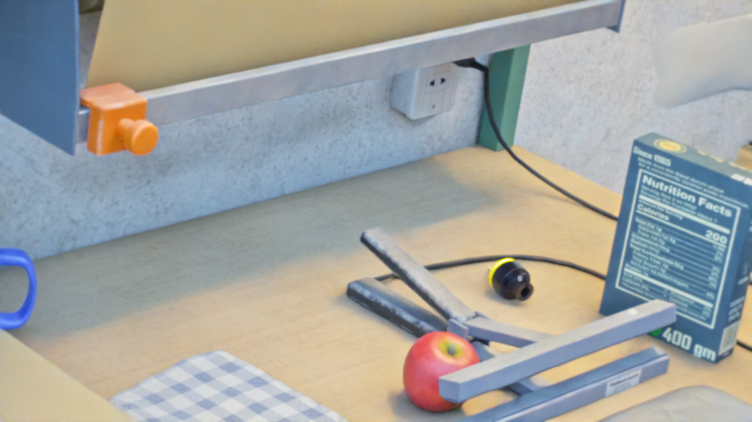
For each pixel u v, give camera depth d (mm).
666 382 2117
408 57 2138
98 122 1860
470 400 2031
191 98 1950
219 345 2062
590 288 2284
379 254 2144
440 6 2170
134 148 1854
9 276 2131
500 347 2136
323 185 2432
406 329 2136
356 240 2313
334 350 2084
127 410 1903
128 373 1990
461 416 2001
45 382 1735
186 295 2145
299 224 2330
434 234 2354
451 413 2004
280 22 2014
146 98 1913
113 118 1865
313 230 2321
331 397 2000
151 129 1858
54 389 1726
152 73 1933
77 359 2000
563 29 2296
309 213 2359
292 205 2372
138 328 2070
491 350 2097
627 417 2033
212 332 2083
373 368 2062
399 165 2512
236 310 2131
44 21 1860
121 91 1891
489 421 1958
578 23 2310
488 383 1933
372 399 2007
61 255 2187
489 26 2209
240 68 2009
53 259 2177
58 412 1695
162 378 1982
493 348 2132
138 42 1898
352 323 2139
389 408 1997
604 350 2160
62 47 1850
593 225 2433
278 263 2238
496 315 2198
